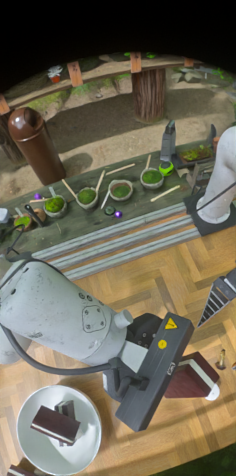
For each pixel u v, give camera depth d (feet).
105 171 4.364
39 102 7.000
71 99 7.006
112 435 1.974
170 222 2.503
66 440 1.642
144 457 1.896
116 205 4.081
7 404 2.106
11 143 6.020
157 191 4.120
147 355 0.716
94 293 2.409
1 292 0.777
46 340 0.655
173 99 7.469
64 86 4.689
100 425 1.723
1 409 2.092
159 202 4.040
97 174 4.353
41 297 0.593
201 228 2.433
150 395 0.649
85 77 4.721
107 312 0.789
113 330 0.774
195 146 4.445
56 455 1.832
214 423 1.947
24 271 0.616
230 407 1.980
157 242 2.437
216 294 0.978
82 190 3.974
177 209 2.550
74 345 0.695
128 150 6.689
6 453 1.950
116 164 4.405
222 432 1.916
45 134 4.954
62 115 7.135
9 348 0.748
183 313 2.281
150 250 2.415
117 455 1.915
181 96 7.515
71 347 0.697
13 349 0.761
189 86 7.566
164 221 2.626
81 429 1.979
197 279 2.382
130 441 1.948
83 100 7.065
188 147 4.445
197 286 2.358
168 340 0.711
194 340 2.193
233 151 1.568
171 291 2.360
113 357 0.771
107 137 6.949
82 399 2.014
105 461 1.902
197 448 1.890
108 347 0.761
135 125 7.050
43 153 5.264
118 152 6.682
